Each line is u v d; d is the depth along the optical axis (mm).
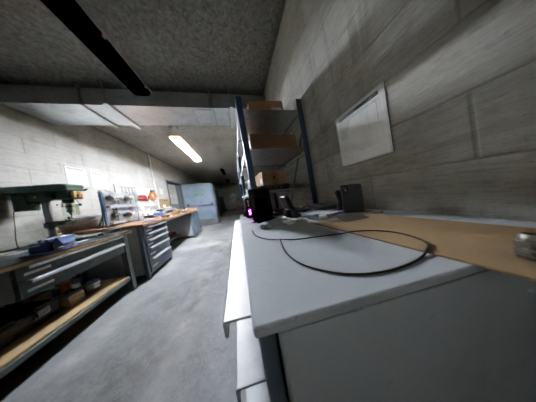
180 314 1070
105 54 846
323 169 830
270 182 988
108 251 1223
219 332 892
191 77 1377
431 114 361
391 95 438
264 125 1079
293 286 144
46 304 941
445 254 172
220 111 1615
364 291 128
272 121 1032
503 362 156
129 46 1063
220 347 801
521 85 248
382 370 124
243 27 1016
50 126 1523
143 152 3090
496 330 154
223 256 2092
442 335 138
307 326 110
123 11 873
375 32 449
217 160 4298
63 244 878
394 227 297
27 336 814
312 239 280
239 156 1809
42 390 683
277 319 108
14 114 1276
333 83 647
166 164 4078
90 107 1357
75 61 1130
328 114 712
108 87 1397
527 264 139
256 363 163
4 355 712
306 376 109
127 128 2133
